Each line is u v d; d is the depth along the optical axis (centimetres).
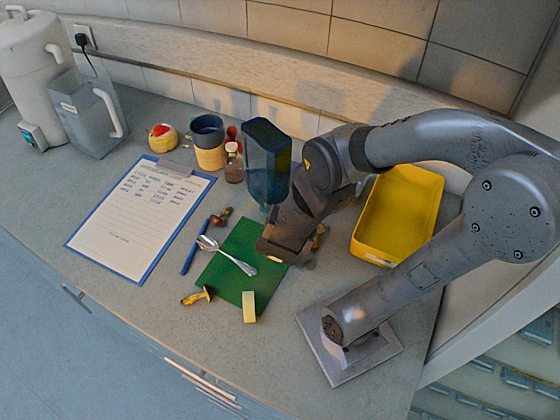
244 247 71.7
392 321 62.2
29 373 131.4
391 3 58.0
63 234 73.2
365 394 54.0
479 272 50.9
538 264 32.9
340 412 52.2
